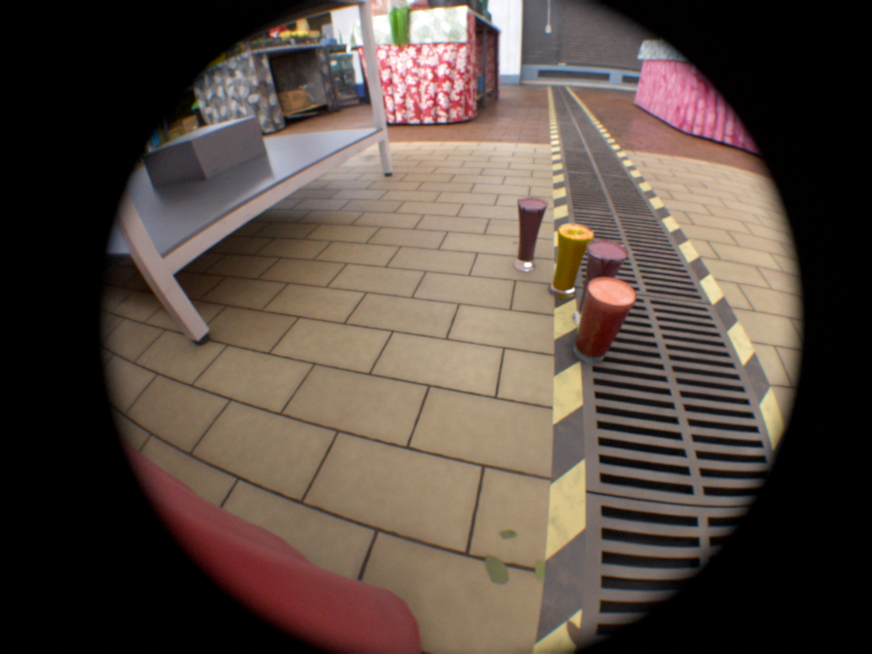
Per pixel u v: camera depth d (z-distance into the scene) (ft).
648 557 1.147
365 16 3.445
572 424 1.626
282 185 2.770
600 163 5.189
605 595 1.042
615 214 3.567
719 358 1.881
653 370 1.853
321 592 0.390
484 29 9.295
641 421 1.605
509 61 20.848
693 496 1.283
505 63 21.004
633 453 1.478
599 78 20.960
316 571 0.470
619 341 2.101
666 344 2.011
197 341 2.178
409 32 7.021
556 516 1.295
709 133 7.020
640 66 19.612
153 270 1.746
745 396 1.647
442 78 7.591
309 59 11.918
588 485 1.384
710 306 2.269
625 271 2.663
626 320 2.202
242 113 9.572
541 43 20.315
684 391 1.728
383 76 7.889
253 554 0.300
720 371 1.803
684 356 1.917
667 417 1.628
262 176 2.896
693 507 1.246
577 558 1.162
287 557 0.420
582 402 1.722
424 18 6.737
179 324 2.064
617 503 1.310
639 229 3.272
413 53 7.360
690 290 2.467
